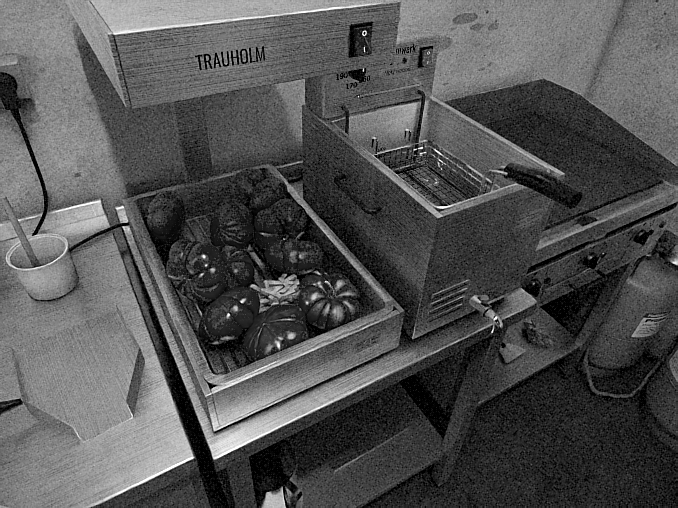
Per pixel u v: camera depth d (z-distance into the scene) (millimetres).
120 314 867
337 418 1484
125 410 732
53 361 794
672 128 1619
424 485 1541
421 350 879
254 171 1054
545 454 1635
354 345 790
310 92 932
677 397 1560
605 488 1556
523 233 849
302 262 884
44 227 1047
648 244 1406
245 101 1153
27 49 883
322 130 928
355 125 951
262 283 962
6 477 652
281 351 729
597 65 1765
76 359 799
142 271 1009
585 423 1730
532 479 1569
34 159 934
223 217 947
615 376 1889
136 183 1134
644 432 1711
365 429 1460
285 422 761
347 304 834
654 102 1644
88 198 1098
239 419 746
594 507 1509
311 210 1007
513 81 1591
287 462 1309
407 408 1523
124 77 473
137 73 477
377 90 945
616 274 1533
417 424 1482
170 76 494
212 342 794
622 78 1712
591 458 1631
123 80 474
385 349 850
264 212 944
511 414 1746
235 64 521
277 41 530
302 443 1422
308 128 979
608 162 1406
